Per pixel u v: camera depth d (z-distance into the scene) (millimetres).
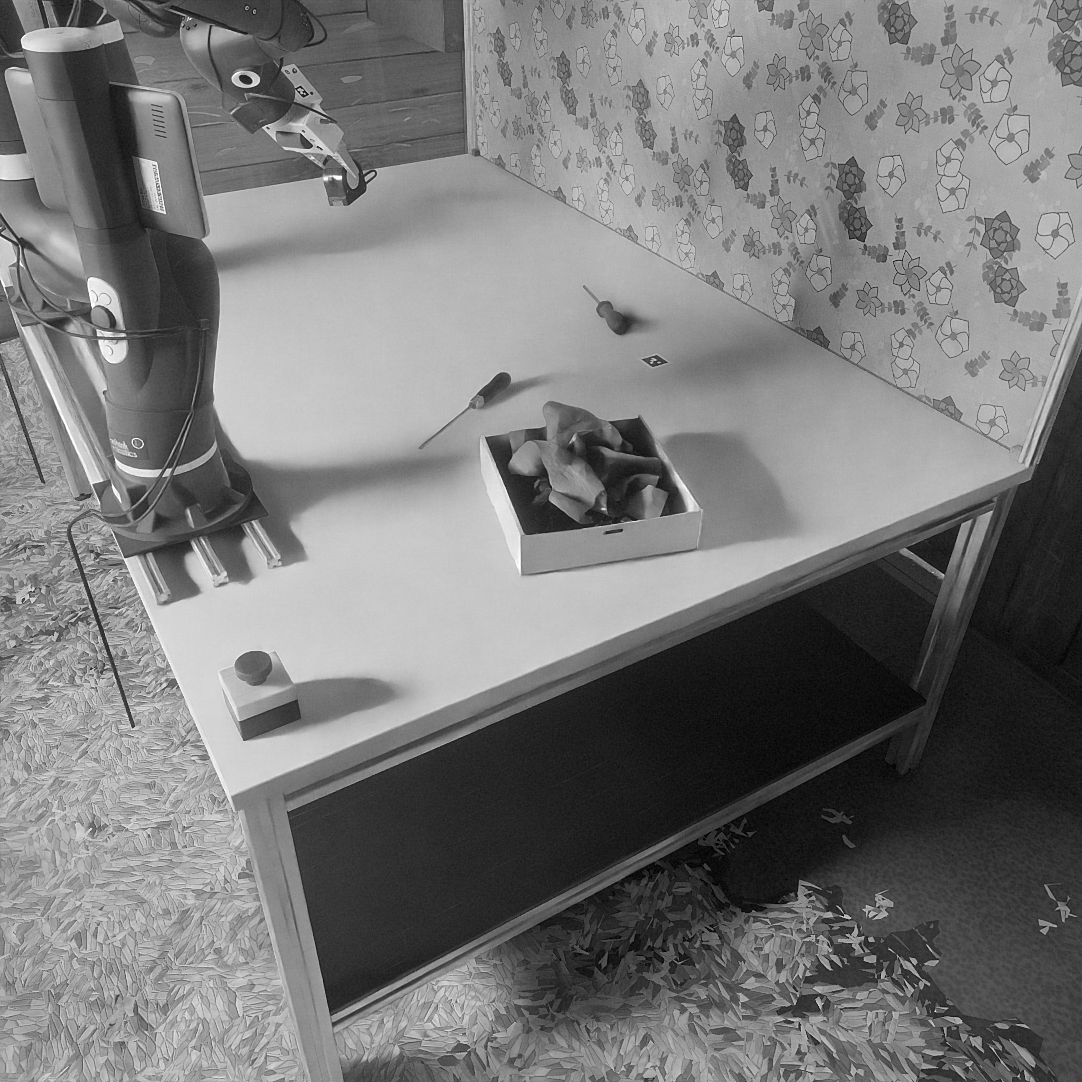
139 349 1279
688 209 2159
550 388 1801
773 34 1813
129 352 1278
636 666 1967
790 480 1570
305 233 2393
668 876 1861
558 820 1676
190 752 2087
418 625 1296
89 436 1625
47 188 1262
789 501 1525
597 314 2049
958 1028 1646
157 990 1681
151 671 2274
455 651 1258
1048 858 1904
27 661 2297
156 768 2052
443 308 2066
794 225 1906
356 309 2058
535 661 1245
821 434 1681
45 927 1772
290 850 1191
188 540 1436
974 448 1649
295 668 1233
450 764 1769
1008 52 1450
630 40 2159
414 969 1472
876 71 1649
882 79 1643
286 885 1233
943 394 1725
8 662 2295
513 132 2687
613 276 2204
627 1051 1607
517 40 2537
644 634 1311
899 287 1737
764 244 1991
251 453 1621
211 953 1733
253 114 1568
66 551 2620
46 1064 1588
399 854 1622
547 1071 1581
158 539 1387
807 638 2035
